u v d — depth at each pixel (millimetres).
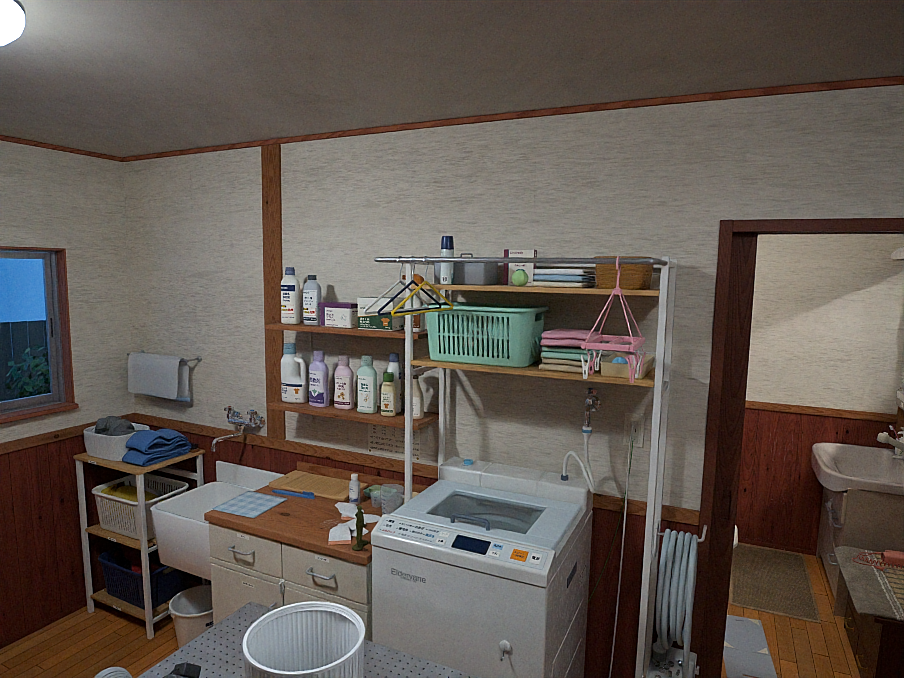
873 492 2947
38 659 2626
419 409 2317
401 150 2390
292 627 1380
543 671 1625
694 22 1352
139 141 2715
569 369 1866
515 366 1947
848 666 2662
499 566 1642
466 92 1932
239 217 2801
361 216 2504
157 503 2683
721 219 1908
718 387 1950
